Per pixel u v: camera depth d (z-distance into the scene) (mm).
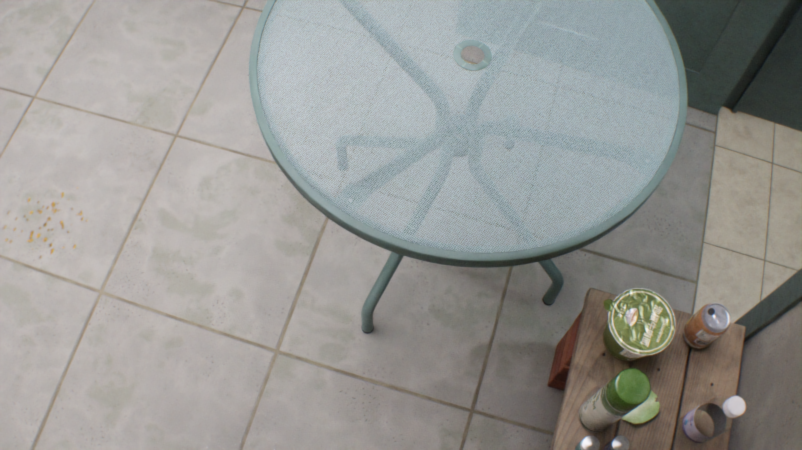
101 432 1802
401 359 1901
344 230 2046
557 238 1223
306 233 2040
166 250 2011
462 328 1938
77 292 1955
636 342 1387
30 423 1803
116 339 1904
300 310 1949
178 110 2198
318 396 1857
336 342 1916
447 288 1982
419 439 1818
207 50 2291
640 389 1217
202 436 1808
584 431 1426
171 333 1915
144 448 1790
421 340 1923
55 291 1954
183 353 1894
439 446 1812
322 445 1807
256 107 1314
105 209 2059
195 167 2118
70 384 1850
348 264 2005
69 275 1974
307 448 1803
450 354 1909
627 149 1296
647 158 1292
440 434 1824
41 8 2366
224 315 1939
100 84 2235
